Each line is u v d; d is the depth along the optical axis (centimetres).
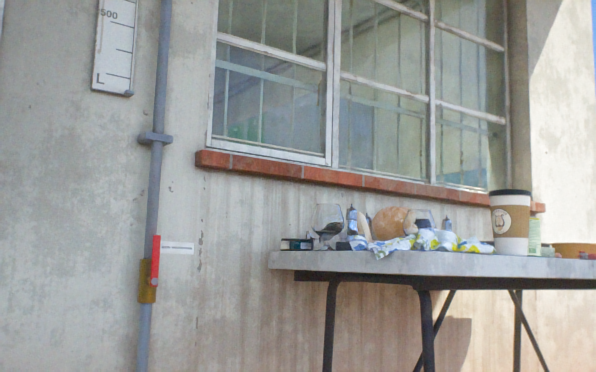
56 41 125.3
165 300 134.0
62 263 121.4
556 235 237.1
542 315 225.1
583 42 268.1
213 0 150.3
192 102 143.5
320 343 159.4
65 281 121.3
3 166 116.6
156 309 132.5
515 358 184.8
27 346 115.8
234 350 143.4
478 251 109.2
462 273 105.4
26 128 119.9
